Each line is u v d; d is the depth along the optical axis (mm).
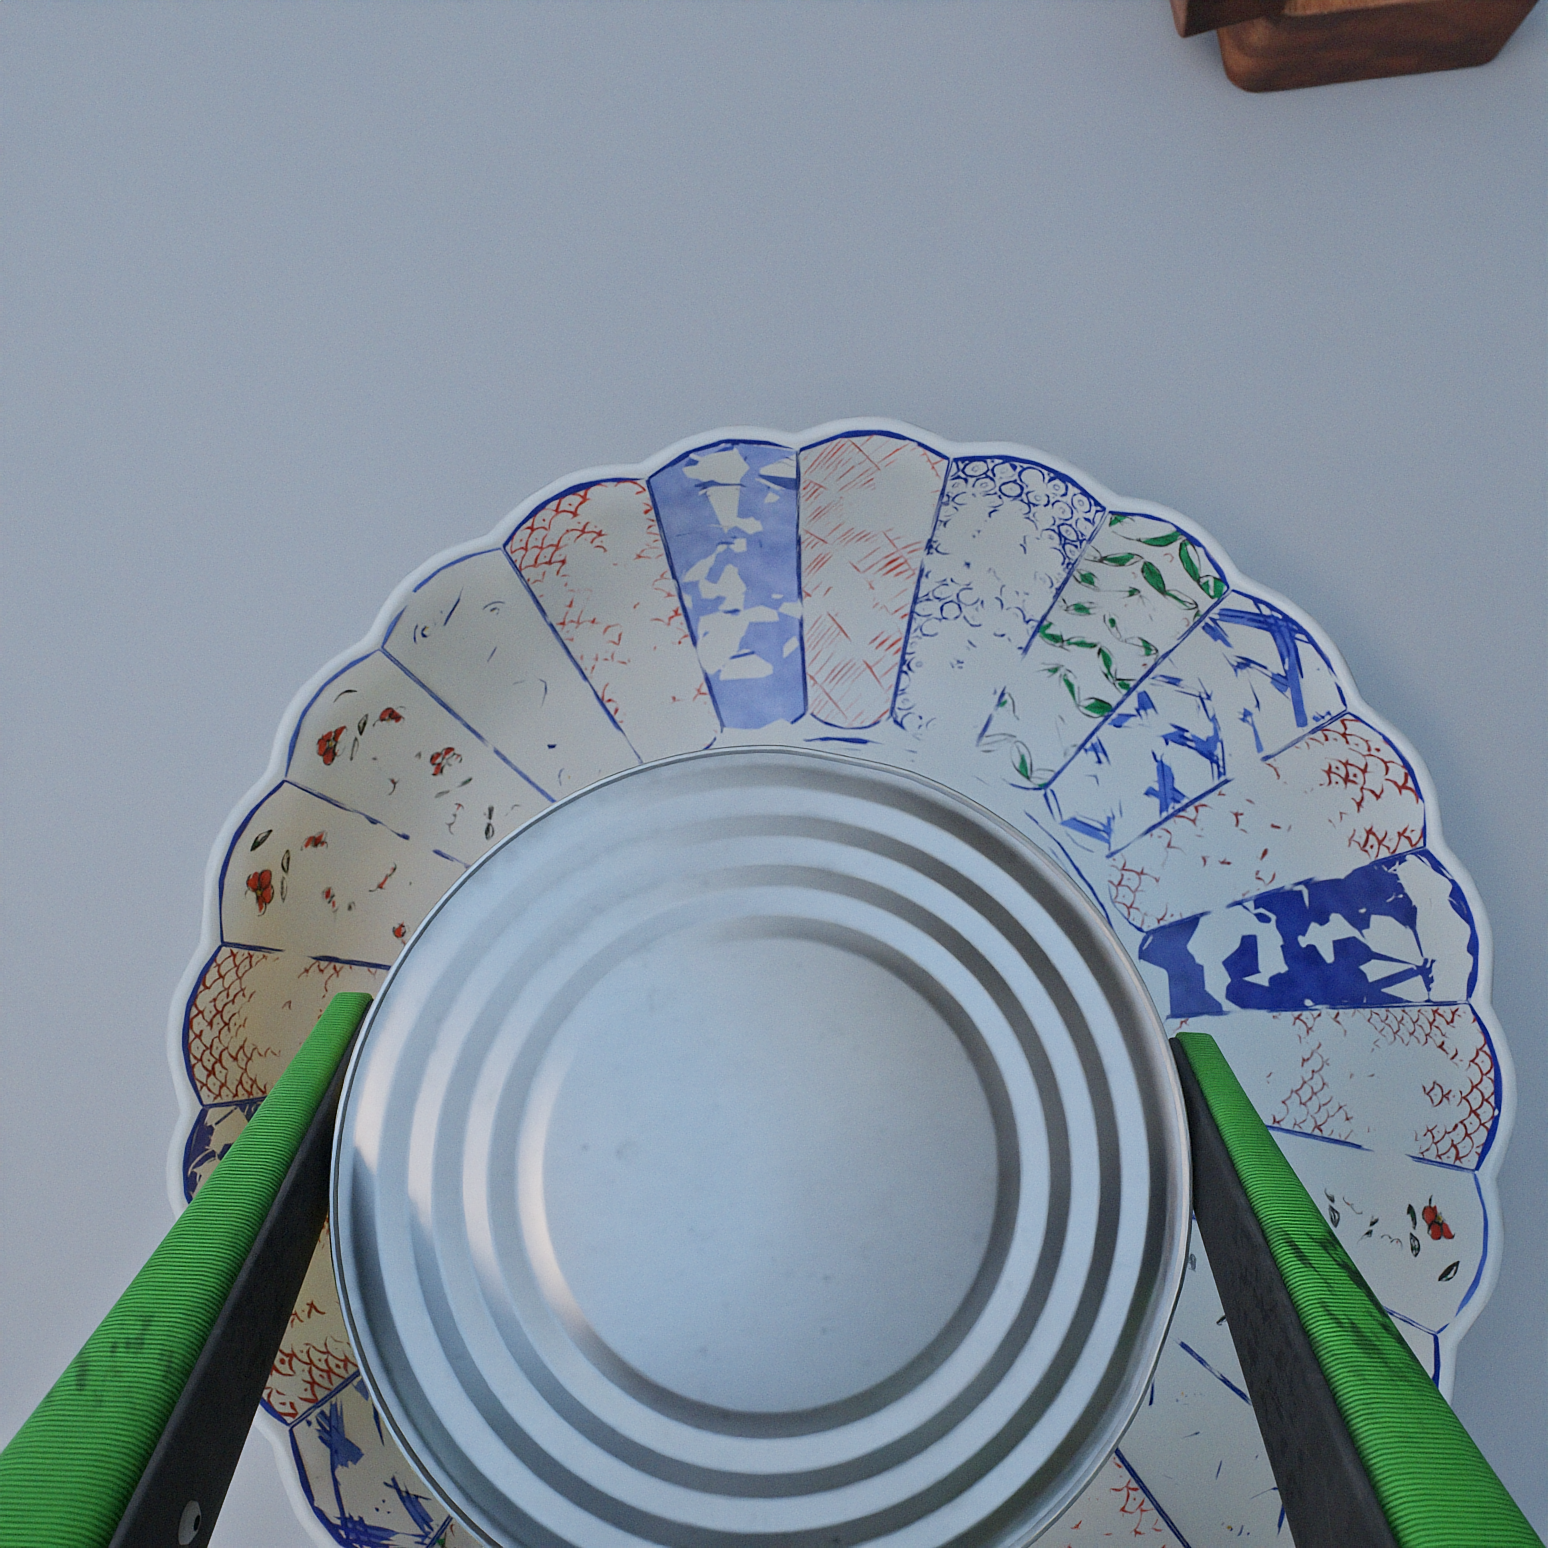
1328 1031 209
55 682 242
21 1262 225
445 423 251
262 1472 220
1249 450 253
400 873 215
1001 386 254
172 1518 88
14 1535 80
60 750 240
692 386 253
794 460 198
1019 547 211
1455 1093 187
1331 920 208
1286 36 250
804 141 263
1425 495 252
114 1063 230
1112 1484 199
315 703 189
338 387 252
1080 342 256
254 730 241
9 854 236
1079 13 268
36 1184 227
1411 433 254
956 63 266
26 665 242
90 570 245
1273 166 263
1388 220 262
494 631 207
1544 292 260
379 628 190
